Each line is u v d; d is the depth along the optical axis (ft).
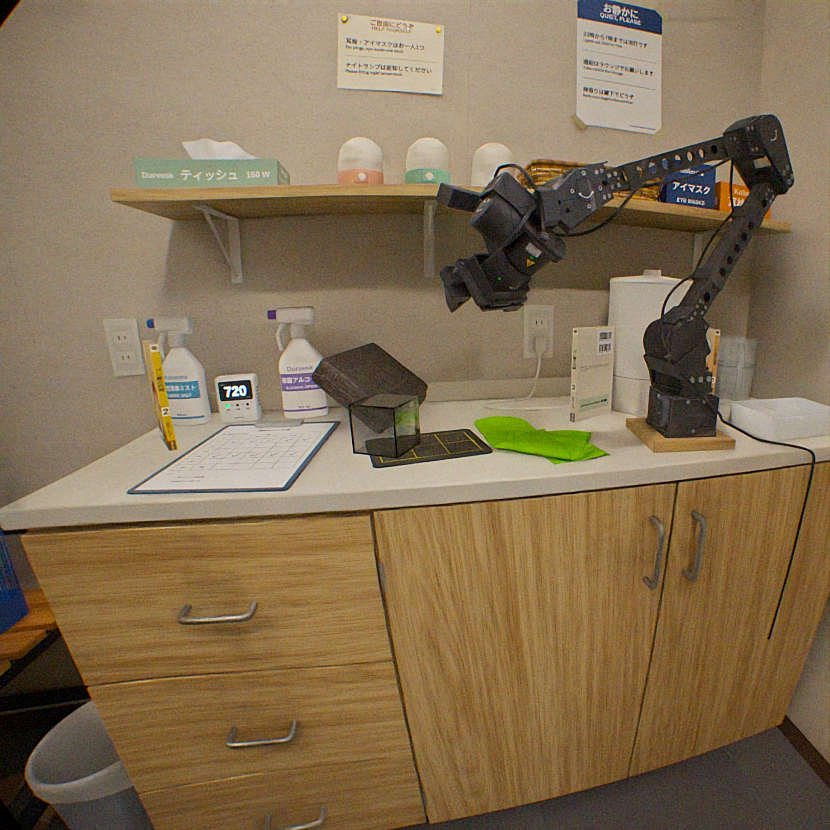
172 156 2.415
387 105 2.686
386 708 2.179
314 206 2.463
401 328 3.130
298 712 2.049
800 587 2.782
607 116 3.067
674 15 2.966
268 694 1.976
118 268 2.495
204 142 2.161
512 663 2.295
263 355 2.917
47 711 3.108
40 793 2.006
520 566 2.133
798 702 3.290
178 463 1.950
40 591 2.747
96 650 1.686
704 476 2.260
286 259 2.793
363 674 2.083
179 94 2.334
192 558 1.705
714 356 3.119
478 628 2.173
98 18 2.137
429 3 2.556
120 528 1.599
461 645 2.177
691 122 3.241
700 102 3.212
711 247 3.578
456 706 2.288
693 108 3.212
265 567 1.806
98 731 2.503
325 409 2.857
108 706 1.769
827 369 3.041
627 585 2.343
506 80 2.829
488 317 3.272
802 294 3.208
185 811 2.041
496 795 2.610
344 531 1.860
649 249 3.446
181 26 2.244
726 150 2.150
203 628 1.797
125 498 1.583
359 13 2.470
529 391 3.455
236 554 1.755
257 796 2.136
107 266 2.473
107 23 2.153
